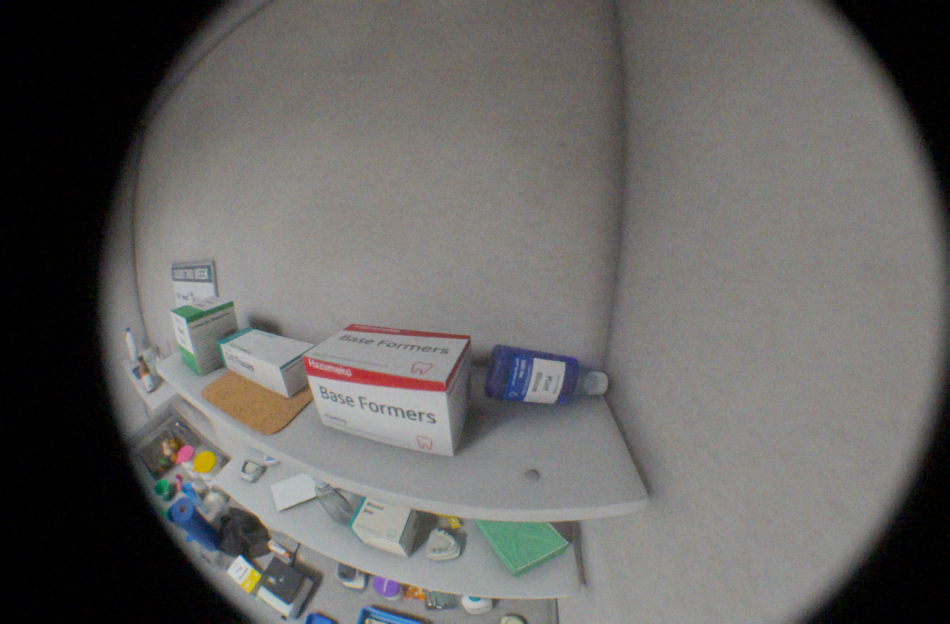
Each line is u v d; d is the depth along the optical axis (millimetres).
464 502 193
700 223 201
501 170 384
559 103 357
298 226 388
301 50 277
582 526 424
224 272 398
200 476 367
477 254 414
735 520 104
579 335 449
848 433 50
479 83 344
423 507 190
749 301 143
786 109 82
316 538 283
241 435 180
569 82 346
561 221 405
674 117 217
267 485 342
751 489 103
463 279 423
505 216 401
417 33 306
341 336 286
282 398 264
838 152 56
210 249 379
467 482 218
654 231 291
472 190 390
